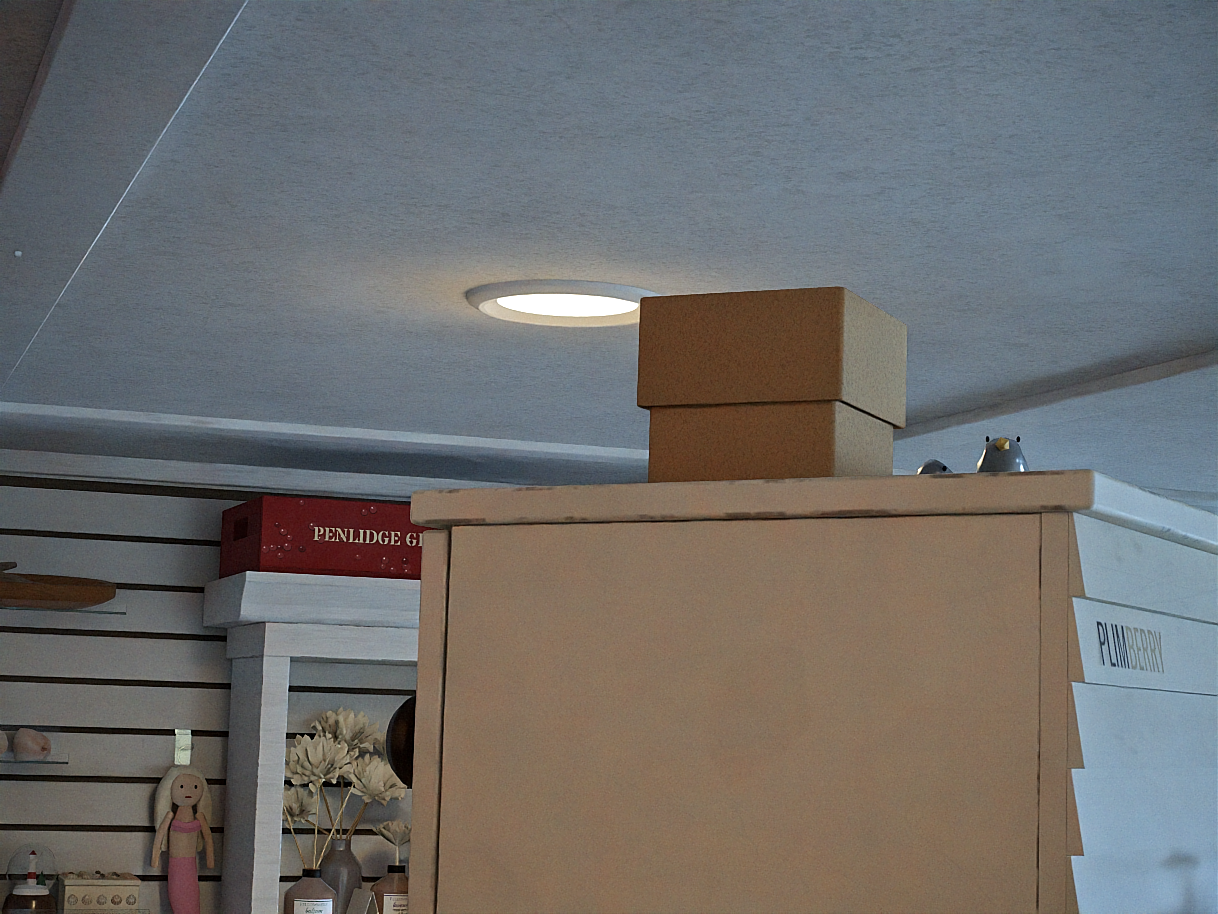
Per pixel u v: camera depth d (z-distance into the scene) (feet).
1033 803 2.099
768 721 2.248
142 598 11.587
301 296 6.993
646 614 2.334
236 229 6.048
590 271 6.465
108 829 11.462
